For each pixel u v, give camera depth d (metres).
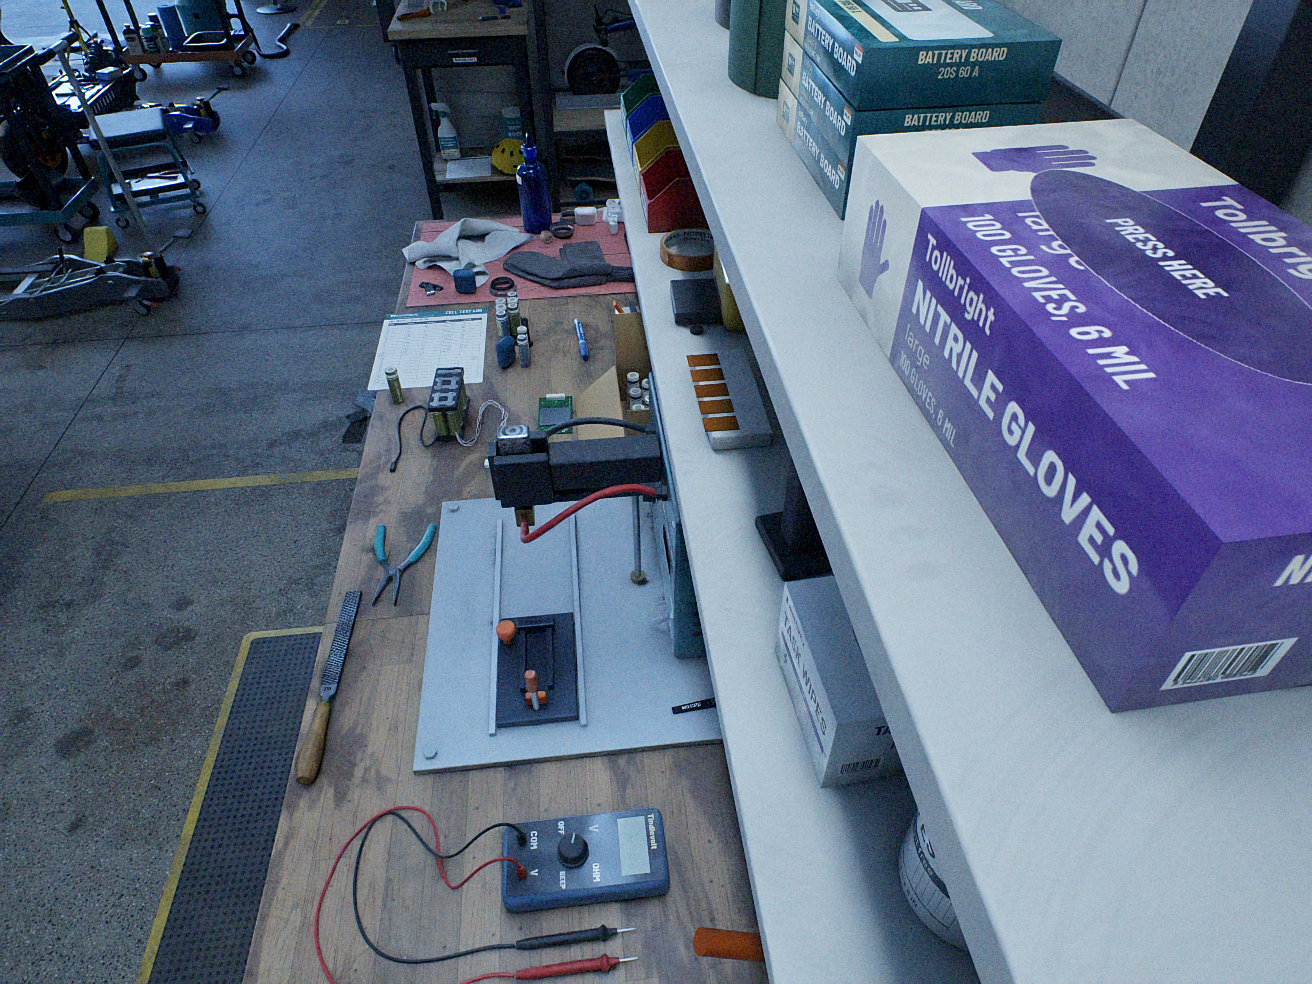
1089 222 0.287
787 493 0.680
